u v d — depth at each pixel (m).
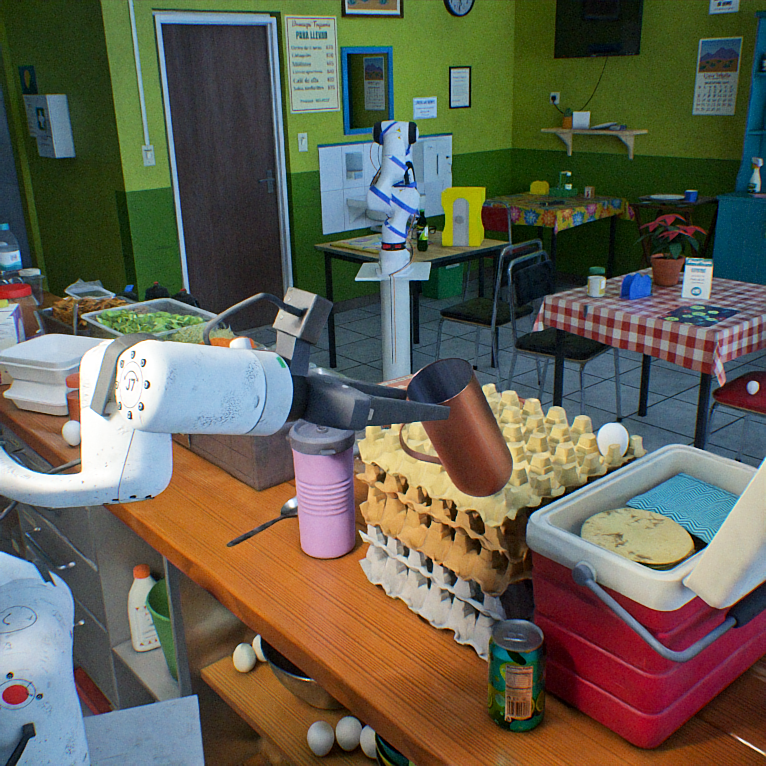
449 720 1.035
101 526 1.826
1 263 3.173
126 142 5.098
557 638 1.029
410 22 6.243
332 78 5.920
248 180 5.784
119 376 0.699
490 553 1.110
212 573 1.356
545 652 0.994
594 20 6.174
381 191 3.985
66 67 5.381
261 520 1.511
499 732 1.014
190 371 0.680
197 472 1.703
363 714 1.091
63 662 0.850
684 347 3.258
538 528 0.998
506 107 7.088
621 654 0.956
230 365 0.710
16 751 0.829
